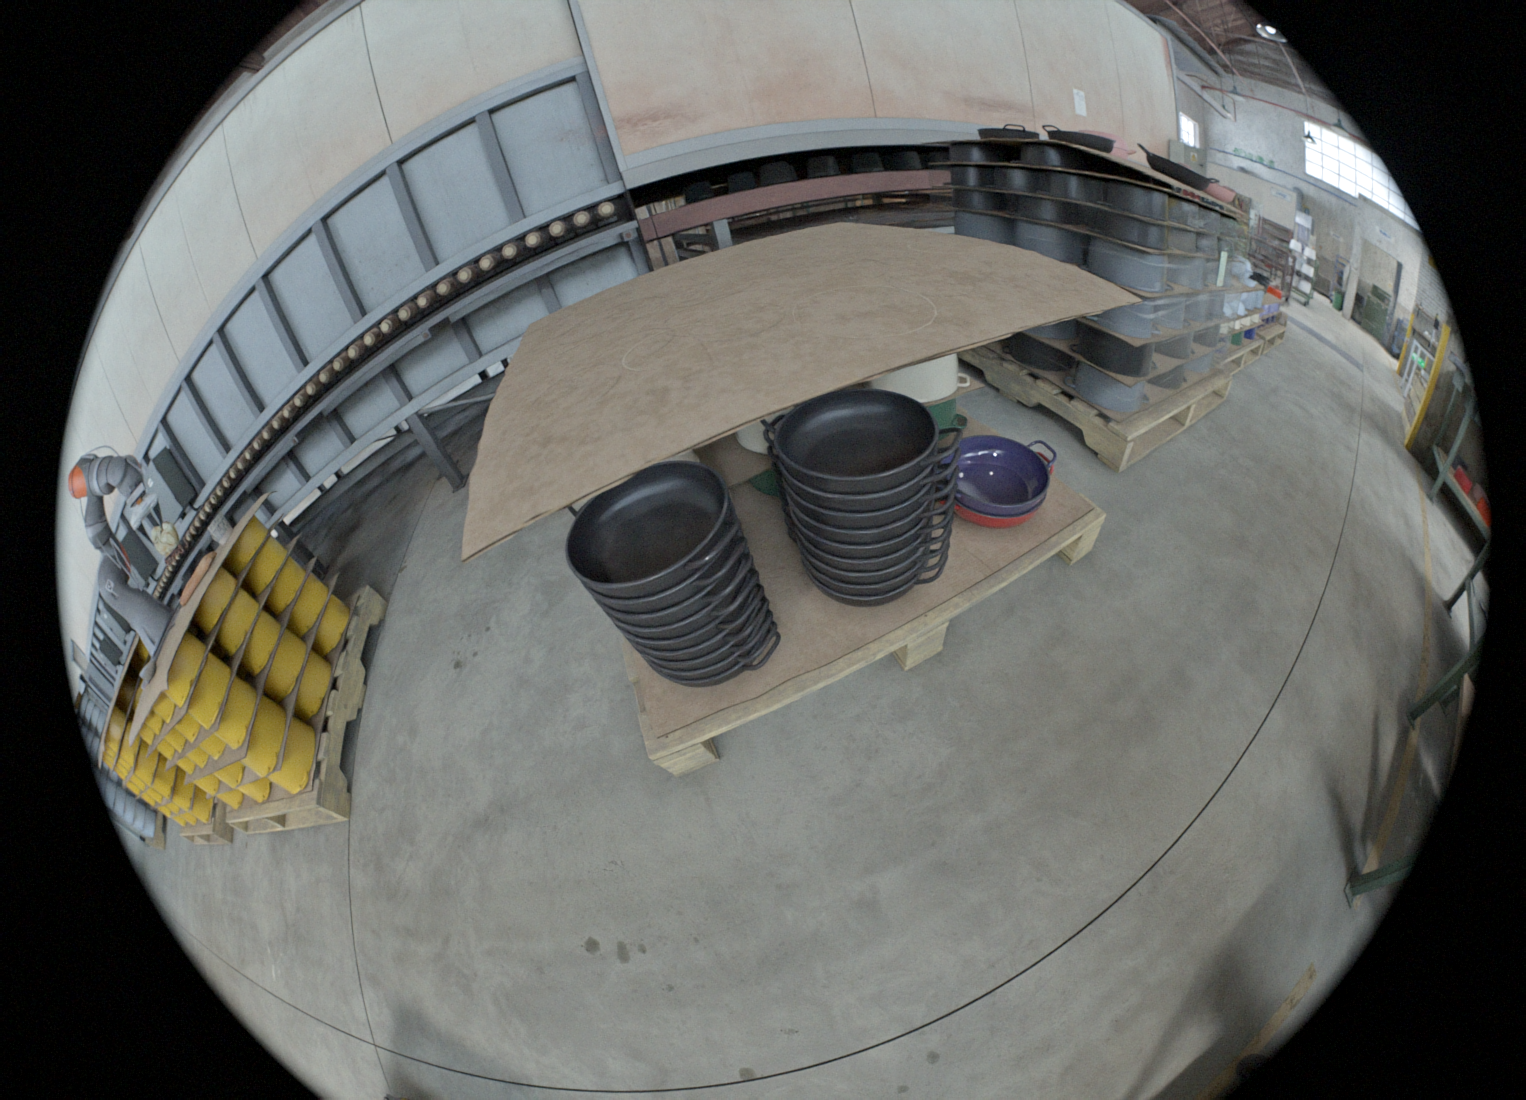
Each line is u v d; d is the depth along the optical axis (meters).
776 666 0.781
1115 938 0.372
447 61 0.640
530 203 1.335
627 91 1.069
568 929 0.574
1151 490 1.027
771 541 1.003
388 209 1.011
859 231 1.040
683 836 0.708
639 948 0.548
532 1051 0.348
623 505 0.710
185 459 0.840
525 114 1.031
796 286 0.641
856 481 0.574
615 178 1.372
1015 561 0.827
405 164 0.914
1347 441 0.842
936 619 0.782
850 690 0.866
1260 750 0.458
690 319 0.615
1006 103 1.427
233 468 0.949
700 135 1.317
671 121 1.232
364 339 1.090
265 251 0.686
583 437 0.439
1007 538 0.865
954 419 1.143
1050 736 0.687
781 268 0.773
